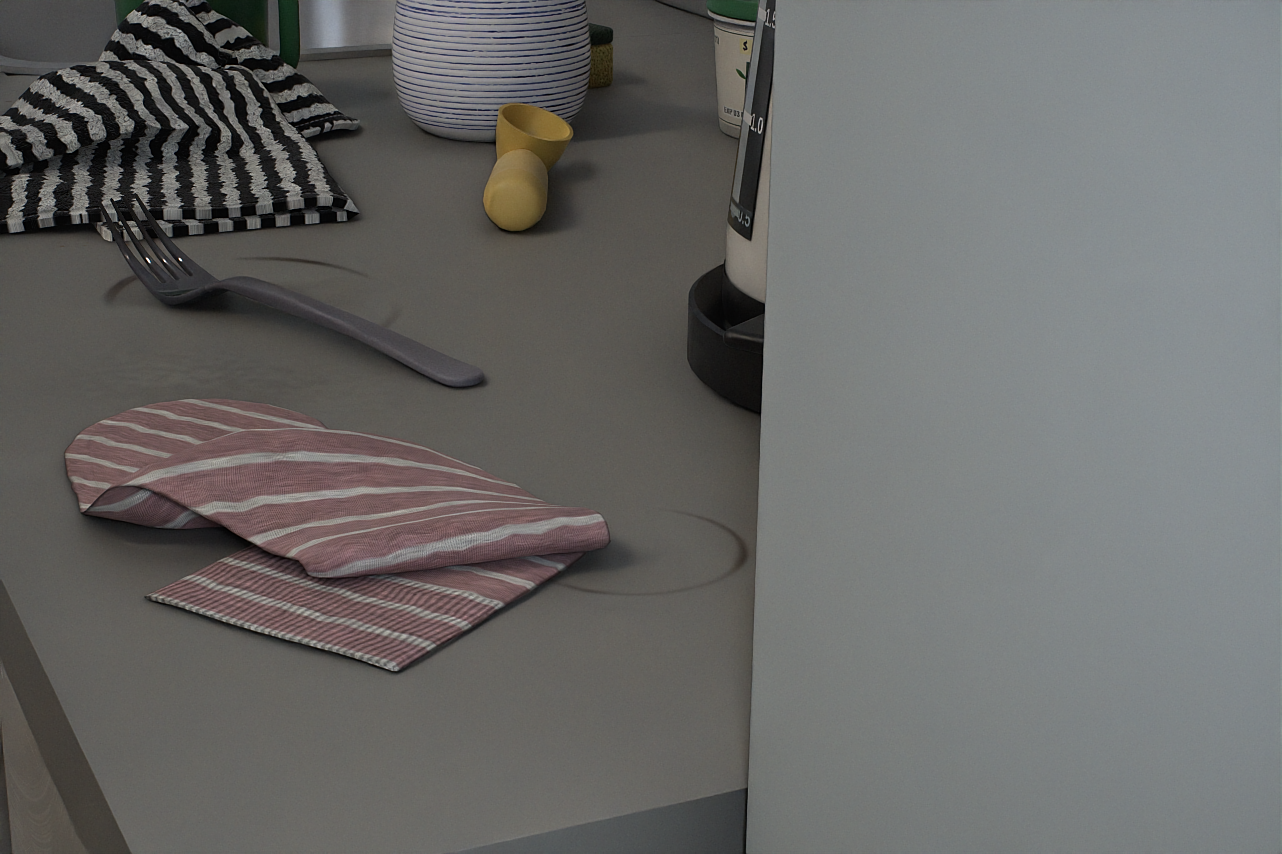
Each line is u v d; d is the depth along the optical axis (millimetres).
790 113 405
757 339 651
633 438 686
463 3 1055
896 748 399
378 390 726
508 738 497
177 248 837
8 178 950
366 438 626
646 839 470
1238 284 297
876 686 403
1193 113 301
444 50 1062
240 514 587
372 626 547
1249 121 291
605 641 546
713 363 722
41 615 555
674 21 1447
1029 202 339
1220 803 315
